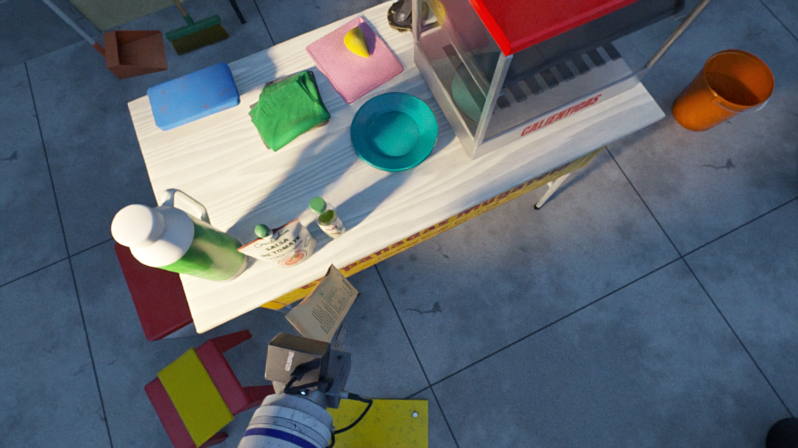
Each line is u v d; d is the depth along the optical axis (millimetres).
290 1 1989
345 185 836
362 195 828
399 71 911
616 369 1467
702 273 1564
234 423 1436
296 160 854
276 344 425
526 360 1481
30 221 1673
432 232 966
